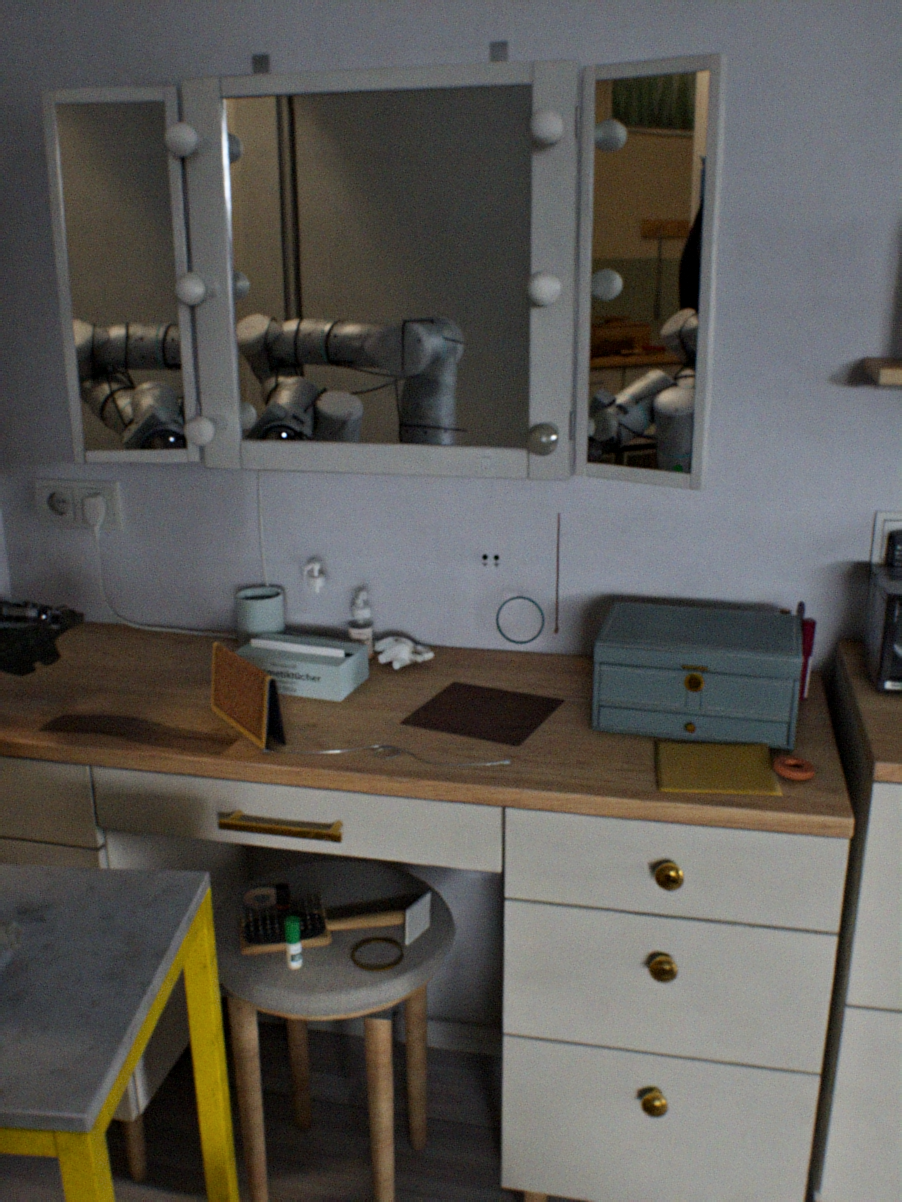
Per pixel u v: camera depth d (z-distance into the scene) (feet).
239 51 5.213
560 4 4.854
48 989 3.000
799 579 5.341
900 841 4.146
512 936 4.478
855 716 4.625
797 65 4.717
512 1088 4.692
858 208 4.825
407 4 4.992
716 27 4.745
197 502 5.923
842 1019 4.435
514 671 5.458
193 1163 5.687
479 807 4.345
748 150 4.858
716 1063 4.444
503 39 4.947
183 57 5.278
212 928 3.626
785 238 4.927
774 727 4.554
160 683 5.342
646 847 4.237
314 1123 5.962
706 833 4.167
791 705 4.516
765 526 5.306
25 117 5.532
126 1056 2.834
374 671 5.474
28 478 6.108
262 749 4.626
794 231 4.910
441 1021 6.482
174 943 3.221
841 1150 4.581
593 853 4.293
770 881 4.165
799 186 4.853
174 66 5.299
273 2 5.116
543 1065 4.624
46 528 6.171
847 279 4.918
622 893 4.315
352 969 4.785
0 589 6.239
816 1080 4.363
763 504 5.279
